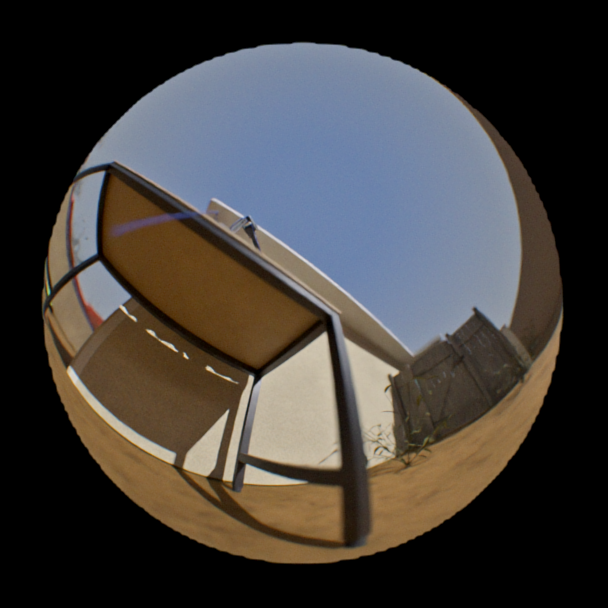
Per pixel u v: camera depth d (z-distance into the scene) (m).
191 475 0.282
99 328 0.365
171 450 0.339
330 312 0.606
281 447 0.751
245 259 0.472
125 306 0.604
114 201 0.258
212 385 0.807
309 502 0.274
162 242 0.455
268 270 0.495
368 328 3.055
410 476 0.318
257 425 0.795
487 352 1.171
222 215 1.837
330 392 1.470
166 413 0.473
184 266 0.528
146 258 0.488
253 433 0.733
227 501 0.177
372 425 1.418
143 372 0.512
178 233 0.442
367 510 0.081
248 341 0.778
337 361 0.426
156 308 0.661
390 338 3.254
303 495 0.360
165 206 0.334
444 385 1.633
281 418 0.942
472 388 1.140
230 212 1.821
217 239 0.428
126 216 0.338
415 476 0.288
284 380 1.240
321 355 1.852
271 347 0.798
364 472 0.164
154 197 0.302
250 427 0.621
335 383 0.377
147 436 0.295
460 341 1.739
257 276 0.509
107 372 0.307
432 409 1.563
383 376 2.624
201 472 0.346
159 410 0.453
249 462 0.383
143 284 0.576
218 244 0.438
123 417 0.250
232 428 0.679
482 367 1.153
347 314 2.844
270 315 0.668
